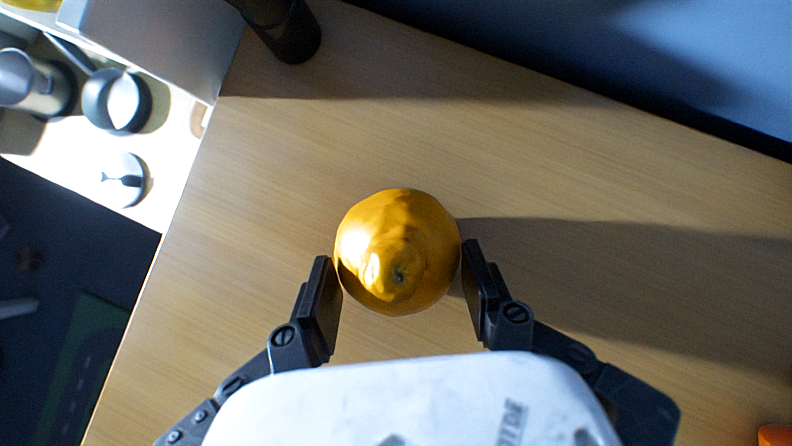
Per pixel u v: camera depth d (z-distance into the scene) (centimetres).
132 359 21.8
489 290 11.5
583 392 7.2
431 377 7.8
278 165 20.6
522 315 10.8
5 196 113.4
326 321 12.9
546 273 18.8
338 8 20.2
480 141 19.2
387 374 8.0
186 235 21.3
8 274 113.4
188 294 21.3
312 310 11.9
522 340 9.9
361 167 20.0
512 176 19.0
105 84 50.3
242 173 20.9
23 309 108.0
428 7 19.9
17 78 50.7
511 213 19.0
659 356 18.2
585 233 18.6
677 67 16.4
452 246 14.2
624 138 18.3
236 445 7.0
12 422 113.4
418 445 6.5
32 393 112.4
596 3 14.8
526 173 18.9
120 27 15.7
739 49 14.0
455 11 19.3
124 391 21.9
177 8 17.9
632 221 18.3
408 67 19.7
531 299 18.9
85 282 110.0
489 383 7.5
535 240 18.9
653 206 18.2
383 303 13.7
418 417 7.0
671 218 18.1
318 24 19.9
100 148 51.1
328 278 13.9
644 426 8.2
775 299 17.5
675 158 18.1
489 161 19.2
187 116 37.7
